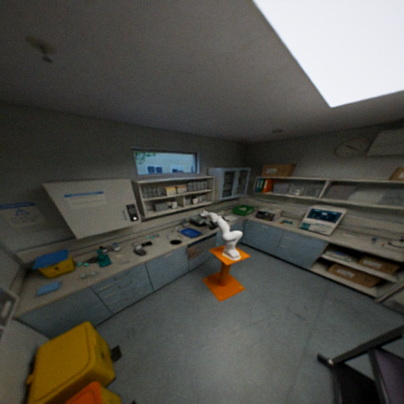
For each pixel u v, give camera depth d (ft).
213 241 7.219
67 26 1.373
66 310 3.744
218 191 7.157
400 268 5.255
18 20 1.310
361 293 5.906
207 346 4.246
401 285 4.796
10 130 3.034
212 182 6.911
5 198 3.404
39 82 2.233
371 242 5.530
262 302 5.598
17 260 4.036
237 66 1.955
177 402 3.239
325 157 6.244
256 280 6.691
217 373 3.685
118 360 3.969
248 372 3.693
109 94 2.624
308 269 7.172
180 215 7.245
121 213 4.425
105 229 4.327
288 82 2.347
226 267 5.559
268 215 7.838
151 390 3.421
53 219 4.158
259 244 8.570
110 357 3.905
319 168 6.530
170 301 5.707
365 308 5.294
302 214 7.757
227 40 1.553
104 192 3.867
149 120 4.063
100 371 3.005
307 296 5.823
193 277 6.942
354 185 5.913
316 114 3.818
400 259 4.553
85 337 3.167
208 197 7.543
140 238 6.168
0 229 3.574
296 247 6.967
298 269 7.360
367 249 5.074
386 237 5.764
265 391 3.376
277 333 4.547
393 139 4.484
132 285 4.905
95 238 5.040
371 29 1.435
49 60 1.647
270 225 7.490
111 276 4.101
